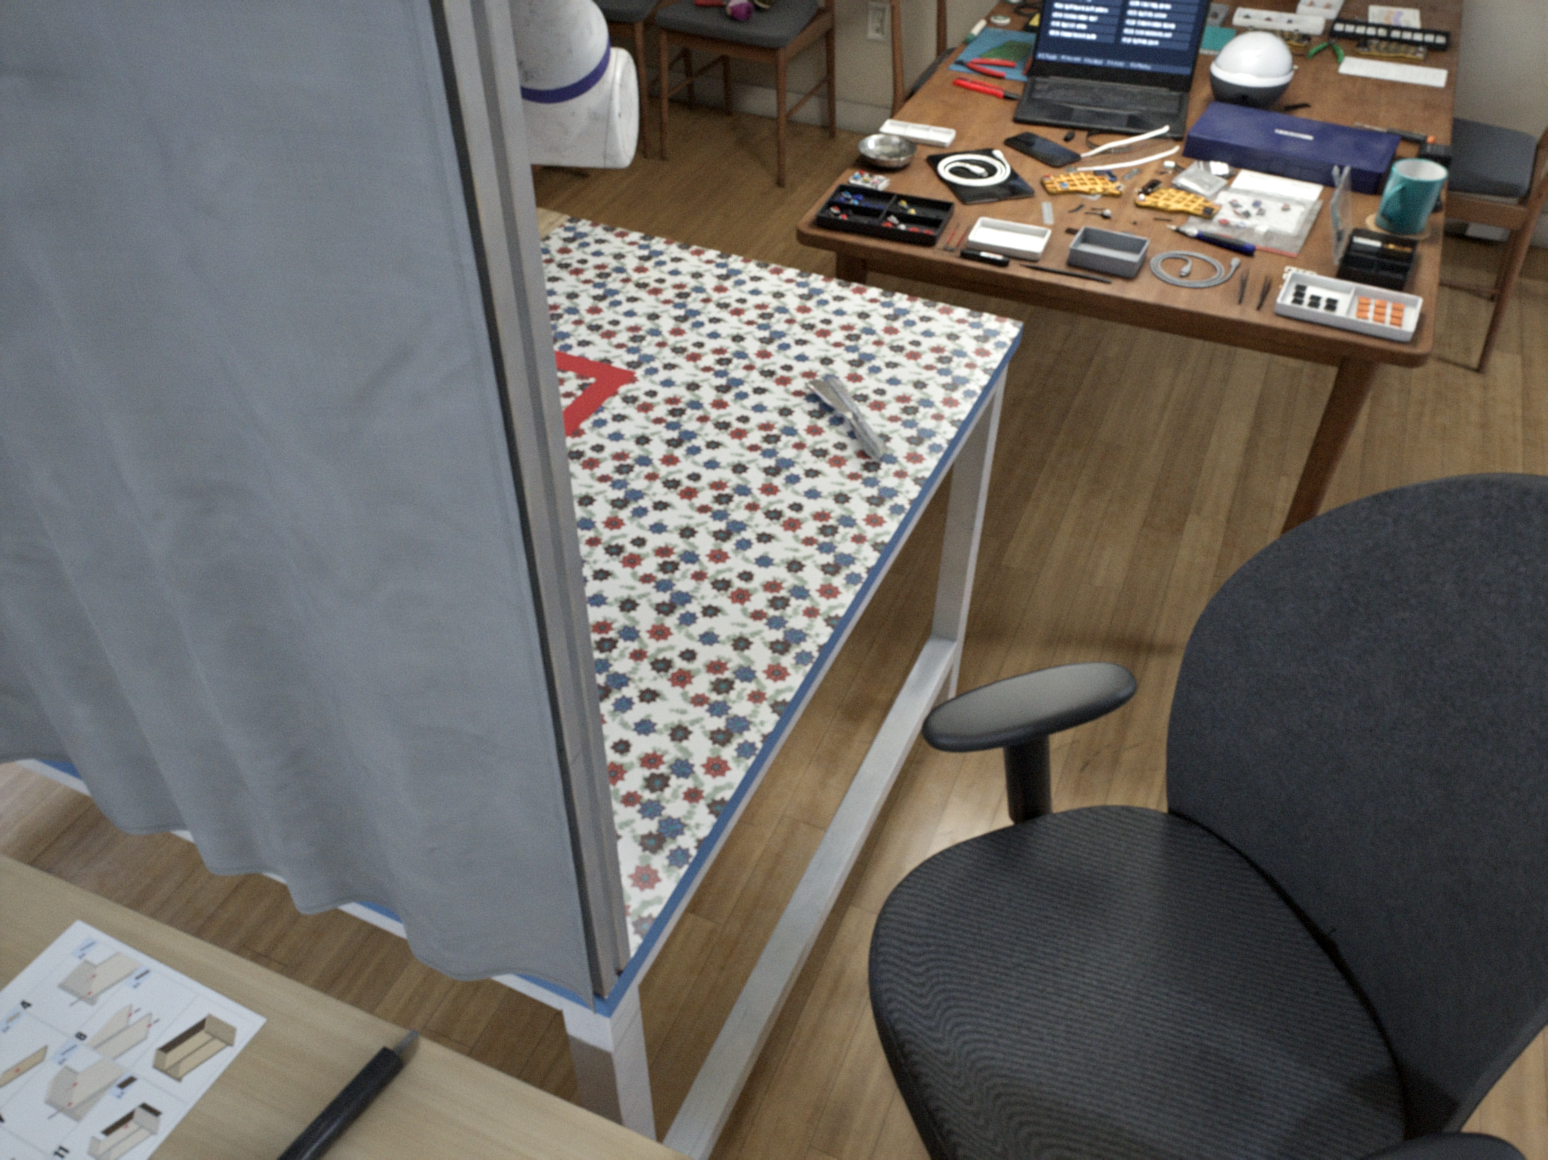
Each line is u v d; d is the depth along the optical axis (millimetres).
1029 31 2784
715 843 1112
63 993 1024
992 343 1694
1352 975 1352
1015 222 2098
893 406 1578
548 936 926
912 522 1510
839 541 1379
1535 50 3362
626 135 1753
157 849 2039
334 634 732
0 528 844
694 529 1392
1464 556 1065
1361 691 1188
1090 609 2484
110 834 2061
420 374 588
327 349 583
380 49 482
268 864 1040
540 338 599
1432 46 2693
